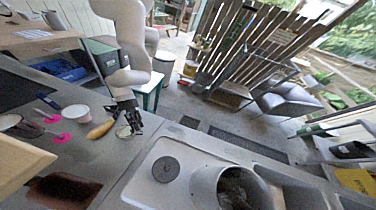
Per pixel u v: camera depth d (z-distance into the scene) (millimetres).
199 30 1635
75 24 1500
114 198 380
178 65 2890
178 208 395
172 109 1802
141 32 357
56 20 1001
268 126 2065
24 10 1098
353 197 589
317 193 579
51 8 1240
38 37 911
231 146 629
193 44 1681
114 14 324
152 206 384
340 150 1416
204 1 4934
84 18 1548
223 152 592
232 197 332
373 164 1396
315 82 2502
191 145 545
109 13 321
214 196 311
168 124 632
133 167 453
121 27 331
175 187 435
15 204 324
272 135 1927
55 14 974
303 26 1279
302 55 3502
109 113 593
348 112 1890
